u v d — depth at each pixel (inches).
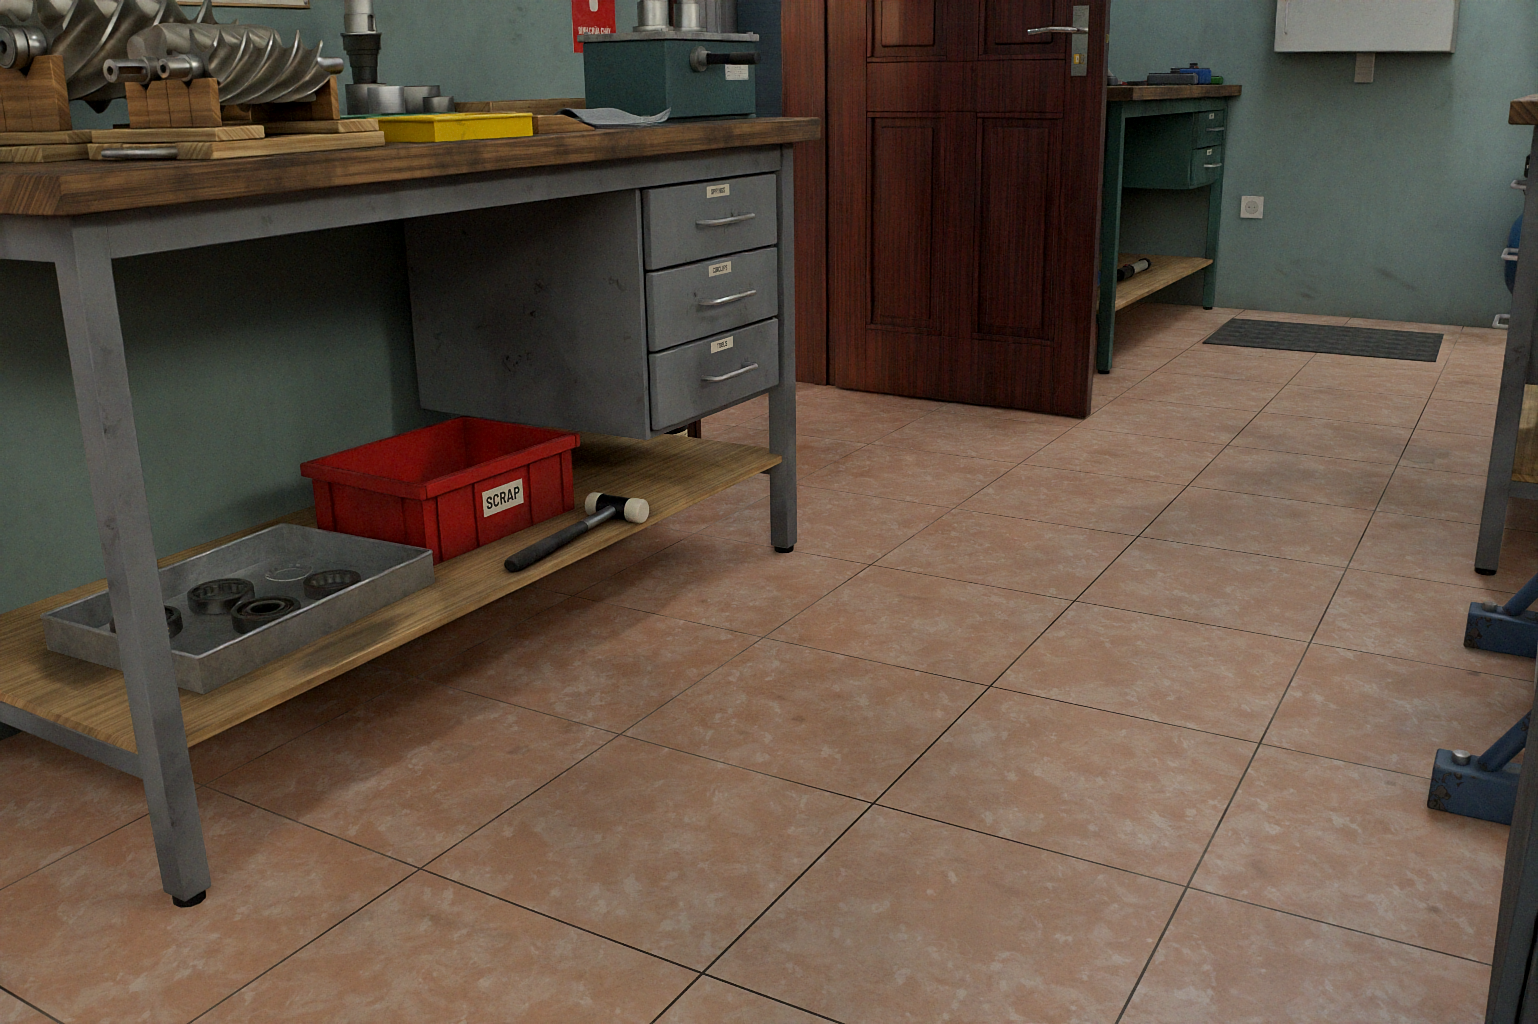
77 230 50.63
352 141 60.25
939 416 145.45
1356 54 191.45
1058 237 139.29
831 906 59.53
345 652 67.43
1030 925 57.85
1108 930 57.35
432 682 82.66
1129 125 191.62
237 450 87.31
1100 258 208.77
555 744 74.67
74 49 60.07
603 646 87.61
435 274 92.36
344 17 83.65
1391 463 125.41
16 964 55.73
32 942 57.23
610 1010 52.94
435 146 64.07
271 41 57.33
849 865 62.65
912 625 90.12
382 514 80.13
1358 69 190.47
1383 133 192.47
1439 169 189.96
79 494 77.92
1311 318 201.04
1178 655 84.62
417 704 79.73
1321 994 52.81
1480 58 183.46
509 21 103.39
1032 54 135.60
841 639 88.08
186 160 54.51
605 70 87.54
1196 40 202.19
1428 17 179.07
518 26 104.33
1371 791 67.91
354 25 83.37
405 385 99.54
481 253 89.74
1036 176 138.88
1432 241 192.98
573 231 85.37
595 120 81.25
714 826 66.17
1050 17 133.71
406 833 65.86
